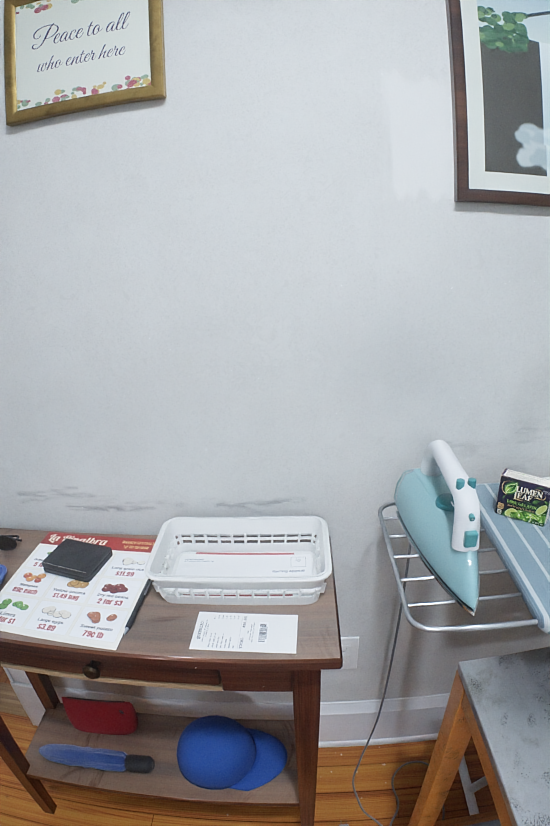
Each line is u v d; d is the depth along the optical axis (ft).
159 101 2.303
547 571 1.954
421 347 2.711
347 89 2.256
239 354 2.765
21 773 2.883
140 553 2.896
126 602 2.468
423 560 2.167
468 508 1.901
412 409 2.838
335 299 2.641
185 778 3.020
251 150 2.386
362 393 2.816
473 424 2.855
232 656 2.113
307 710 2.342
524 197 2.338
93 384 2.857
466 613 3.372
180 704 3.807
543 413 2.814
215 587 2.386
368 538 3.152
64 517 3.198
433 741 3.841
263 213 2.499
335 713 3.738
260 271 2.604
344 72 2.224
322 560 2.516
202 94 2.288
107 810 3.254
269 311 2.677
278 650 2.139
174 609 2.427
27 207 2.506
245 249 2.567
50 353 2.800
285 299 2.651
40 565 2.755
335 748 3.890
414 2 2.063
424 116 2.281
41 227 2.545
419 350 2.717
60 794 3.347
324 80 2.244
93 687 3.842
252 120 2.331
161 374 2.821
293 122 2.328
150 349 2.772
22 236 2.564
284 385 2.817
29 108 2.268
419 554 2.213
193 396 2.860
